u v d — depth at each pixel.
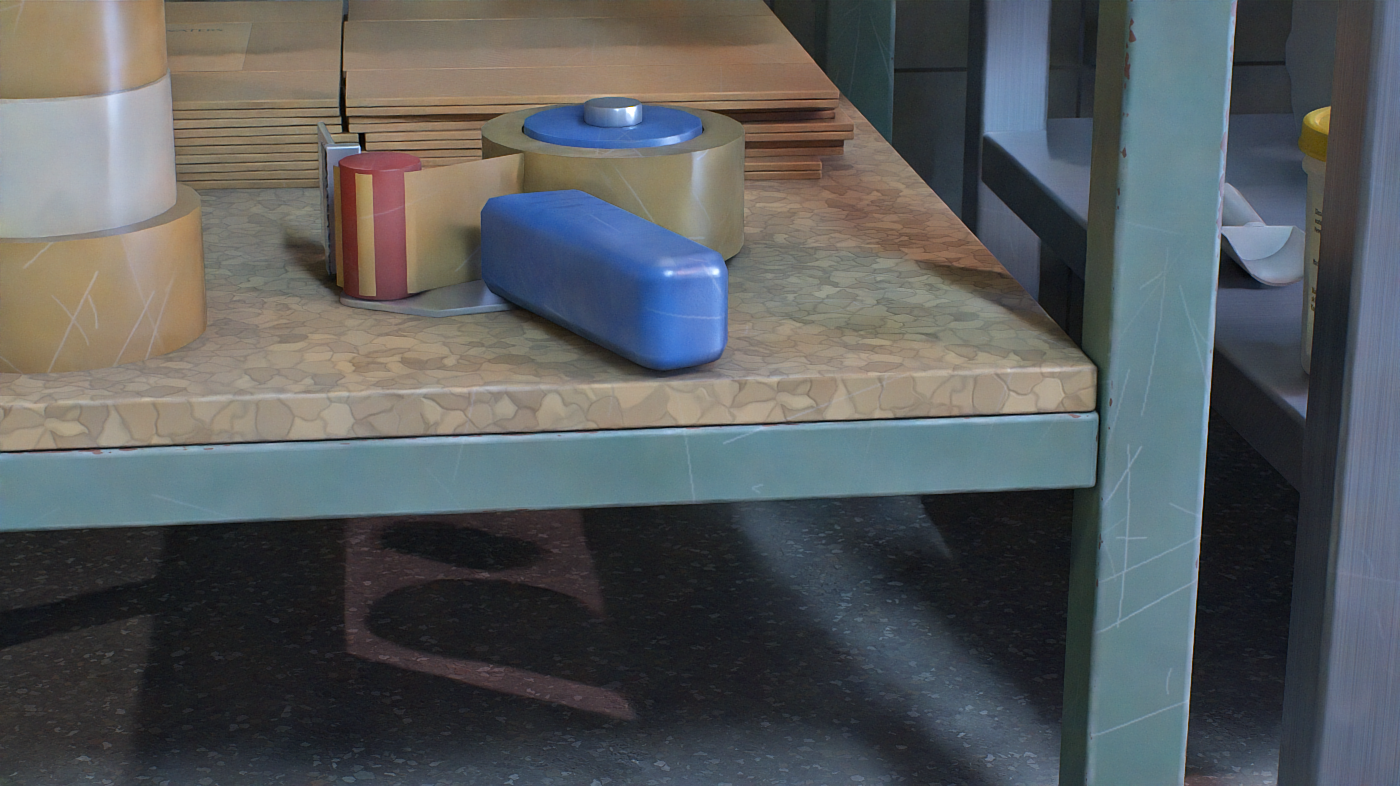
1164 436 0.985
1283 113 1.590
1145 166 0.952
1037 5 1.517
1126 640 1.008
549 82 1.262
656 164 1.058
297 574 1.421
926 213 1.195
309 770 1.197
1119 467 0.986
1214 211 0.961
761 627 1.357
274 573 1.422
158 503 0.946
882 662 1.316
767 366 0.975
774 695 1.278
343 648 1.328
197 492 0.947
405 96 1.229
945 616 1.372
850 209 1.201
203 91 1.237
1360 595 1.016
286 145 1.227
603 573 1.425
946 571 1.431
